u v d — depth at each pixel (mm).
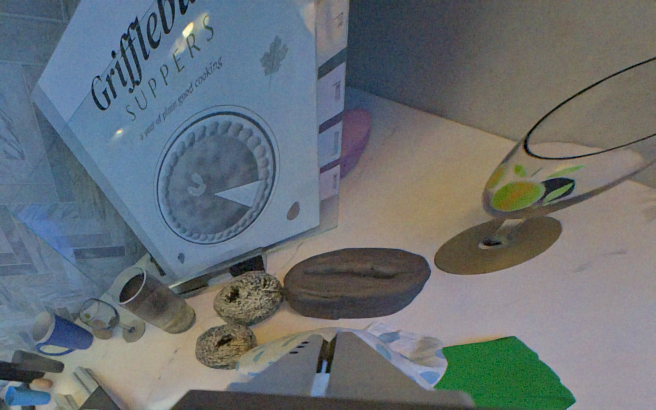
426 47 202
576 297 168
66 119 214
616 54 138
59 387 619
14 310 522
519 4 153
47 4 201
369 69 249
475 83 193
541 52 158
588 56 146
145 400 420
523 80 172
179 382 378
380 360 82
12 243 383
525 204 137
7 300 491
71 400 554
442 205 216
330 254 217
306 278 228
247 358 237
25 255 407
